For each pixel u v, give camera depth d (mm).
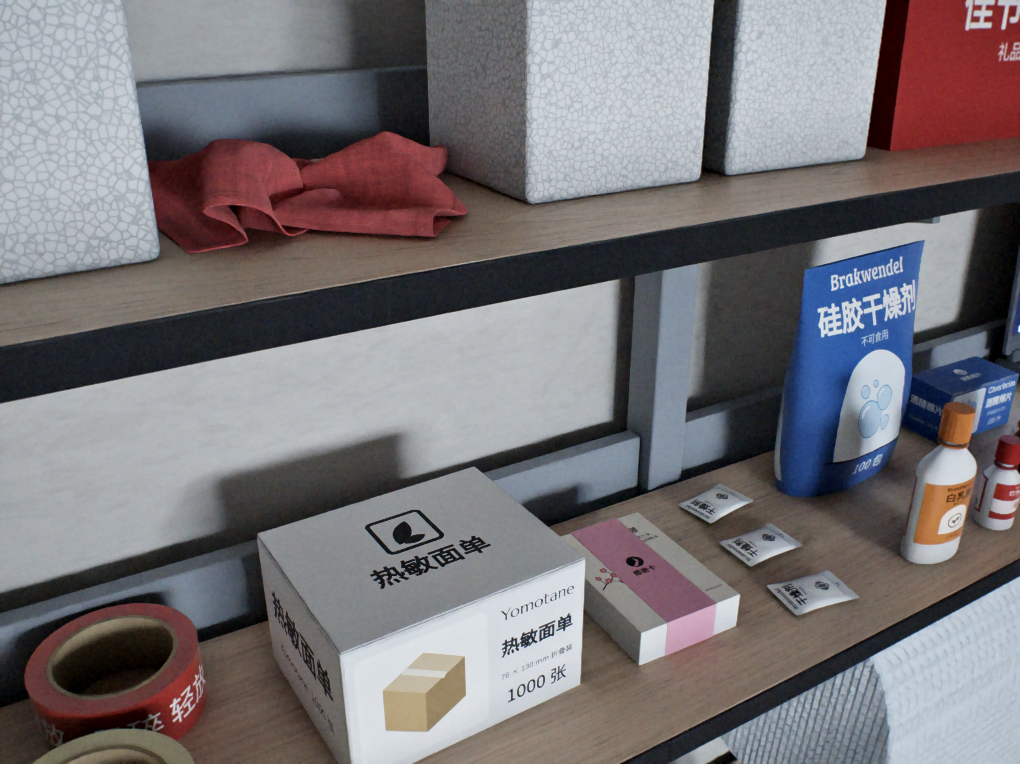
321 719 584
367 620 539
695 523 825
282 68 629
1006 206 1130
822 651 670
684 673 651
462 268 387
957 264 1119
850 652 673
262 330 351
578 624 616
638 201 490
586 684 641
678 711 617
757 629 693
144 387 659
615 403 903
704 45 499
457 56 509
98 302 346
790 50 533
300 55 632
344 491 778
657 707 621
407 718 559
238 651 670
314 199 449
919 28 601
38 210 360
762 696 631
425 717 568
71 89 351
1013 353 1106
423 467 811
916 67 612
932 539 753
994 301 1191
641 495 869
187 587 679
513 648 589
